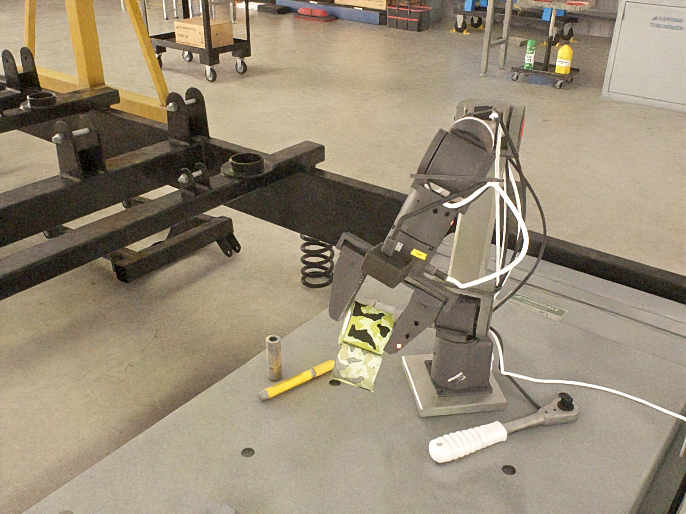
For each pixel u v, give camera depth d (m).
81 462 1.723
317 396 1.088
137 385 1.989
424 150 3.781
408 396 1.090
